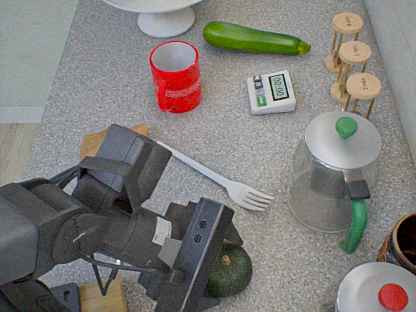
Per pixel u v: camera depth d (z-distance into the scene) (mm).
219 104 821
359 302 451
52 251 388
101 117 817
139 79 871
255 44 868
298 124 783
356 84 698
